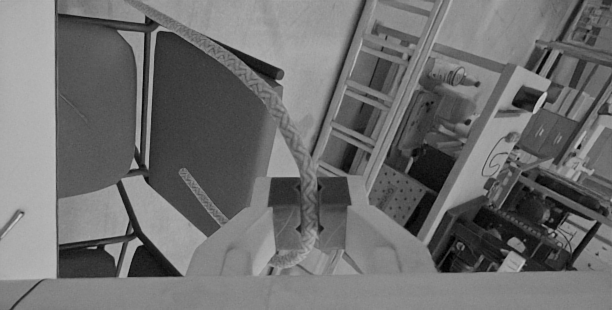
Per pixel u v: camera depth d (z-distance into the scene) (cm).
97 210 136.0
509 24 319.8
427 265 7.8
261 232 9.6
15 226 49.1
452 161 245.7
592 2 436.3
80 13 102.6
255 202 10.0
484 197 217.4
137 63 119.9
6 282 6.8
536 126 395.3
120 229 147.1
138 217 150.3
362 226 9.3
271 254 10.5
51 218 51.9
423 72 183.5
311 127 199.6
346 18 176.7
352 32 184.6
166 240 167.2
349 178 10.9
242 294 6.3
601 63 388.6
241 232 8.8
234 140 65.6
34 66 41.9
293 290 6.4
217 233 8.8
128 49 72.3
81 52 66.4
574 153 395.2
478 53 304.7
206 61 66.0
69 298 6.3
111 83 72.5
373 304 6.1
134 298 6.3
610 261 295.5
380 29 192.6
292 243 10.6
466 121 217.5
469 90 331.4
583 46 406.3
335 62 186.9
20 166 45.9
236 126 64.5
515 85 157.2
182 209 82.7
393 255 8.0
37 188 48.6
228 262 7.9
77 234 135.2
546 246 187.6
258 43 148.8
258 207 9.8
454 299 6.1
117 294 6.4
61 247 88.1
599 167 709.7
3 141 43.4
